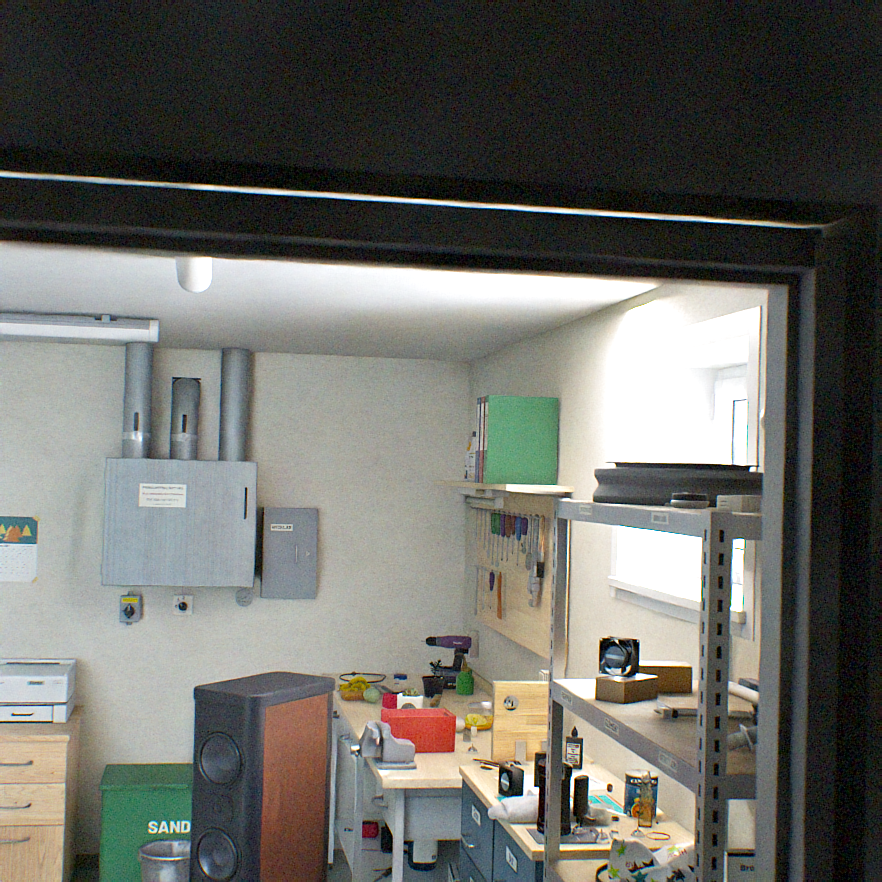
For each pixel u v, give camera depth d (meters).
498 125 1.122
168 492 5.772
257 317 4.789
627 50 1.144
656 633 3.660
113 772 5.821
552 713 3.062
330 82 1.098
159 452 6.112
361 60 1.103
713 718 2.141
